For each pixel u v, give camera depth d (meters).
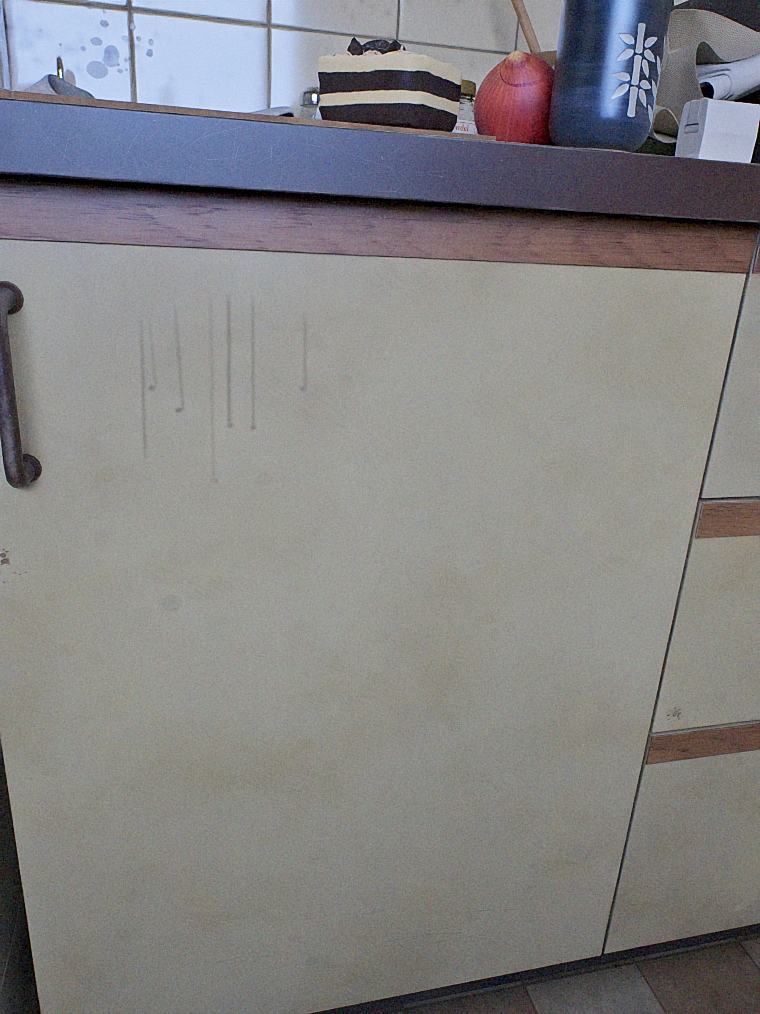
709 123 0.562
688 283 0.586
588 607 0.674
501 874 0.767
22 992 0.739
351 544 0.596
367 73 0.481
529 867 0.773
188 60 0.878
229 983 0.730
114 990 0.698
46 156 0.430
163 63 0.874
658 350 0.600
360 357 0.545
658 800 0.784
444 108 0.510
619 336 0.588
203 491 0.552
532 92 0.571
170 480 0.543
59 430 0.513
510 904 0.786
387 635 0.634
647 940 0.862
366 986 0.777
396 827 0.711
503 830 0.746
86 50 0.852
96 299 0.490
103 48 0.855
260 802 0.663
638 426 0.621
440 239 0.527
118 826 0.636
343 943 0.748
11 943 0.705
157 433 0.529
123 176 0.443
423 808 0.711
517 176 0.497
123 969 0.692
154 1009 0.718
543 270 0.555
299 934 0.729
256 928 0.713
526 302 0.560
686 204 0.532
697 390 0.622
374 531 0.597
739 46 0.655
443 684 0.665
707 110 0.559
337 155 0.466
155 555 0.560
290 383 0.539
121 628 0.574
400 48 0.486
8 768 0.593
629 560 0.666
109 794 0.623
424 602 0.631
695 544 0.678
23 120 0.421
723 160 0.576
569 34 0.525
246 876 0.688
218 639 0.597
